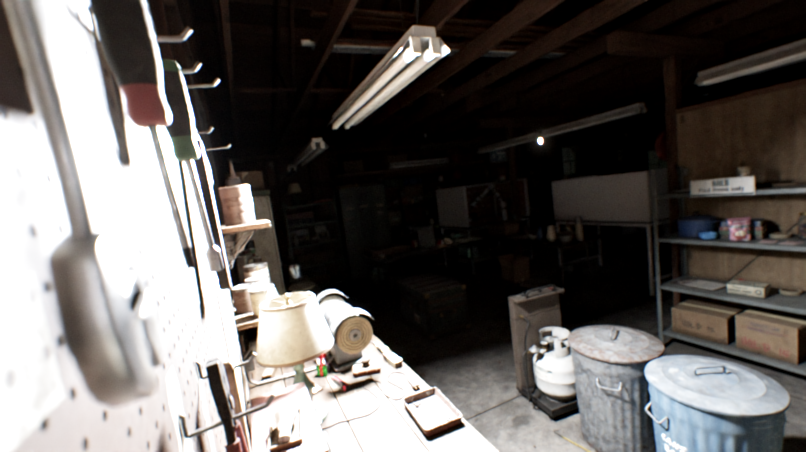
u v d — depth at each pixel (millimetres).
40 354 143
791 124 2373
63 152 119
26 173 156
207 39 3941
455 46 2929
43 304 152
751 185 2298
